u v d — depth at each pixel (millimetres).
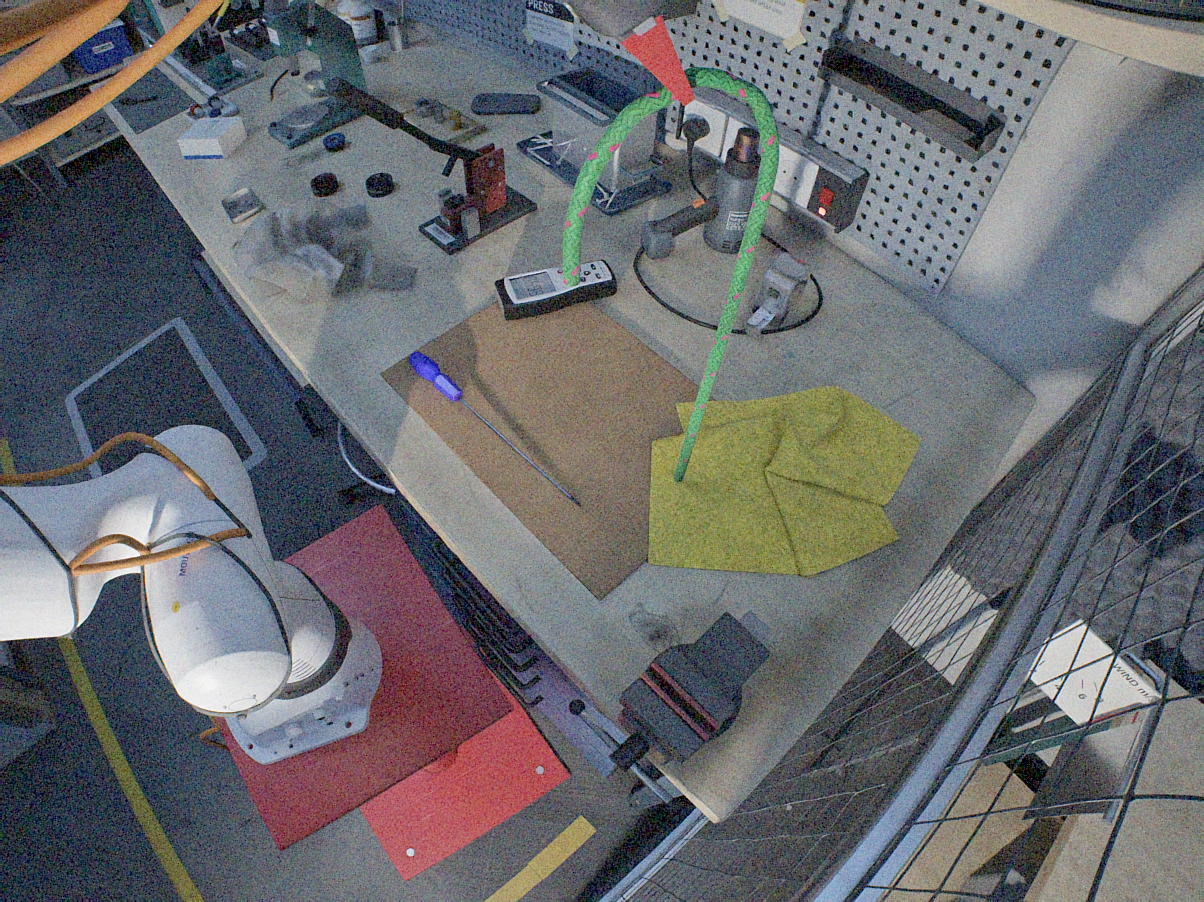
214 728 702
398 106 1244
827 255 1014
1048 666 593
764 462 782
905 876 1109
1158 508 763
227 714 436
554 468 776
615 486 766
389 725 735
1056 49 554
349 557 847
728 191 906
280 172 1114
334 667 649
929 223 838
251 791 679
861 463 793
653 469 775
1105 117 574
